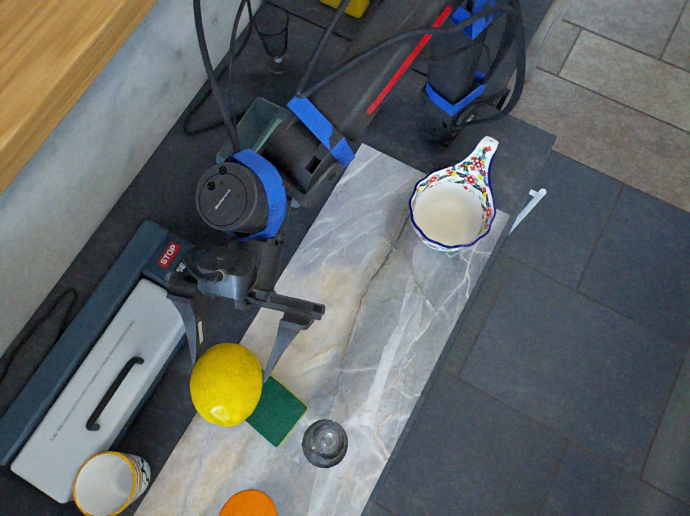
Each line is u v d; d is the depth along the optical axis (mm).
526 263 1757
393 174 869
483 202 777
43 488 678
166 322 738
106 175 821
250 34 960
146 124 852
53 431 698
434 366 779
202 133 901
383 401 762
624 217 1800
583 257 1760
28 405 704
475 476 1566
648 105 1926
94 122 738
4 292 740
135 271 757
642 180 1839
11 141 337
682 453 1577
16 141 341
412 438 1599
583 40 2014
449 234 826
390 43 467
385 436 748
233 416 515
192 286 537
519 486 1556
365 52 473
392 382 770
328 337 791
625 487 1552
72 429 698
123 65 735
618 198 1821
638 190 1832
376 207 852
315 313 543
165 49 803
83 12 363
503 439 1595
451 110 733
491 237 834
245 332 799
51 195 732
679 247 1766
